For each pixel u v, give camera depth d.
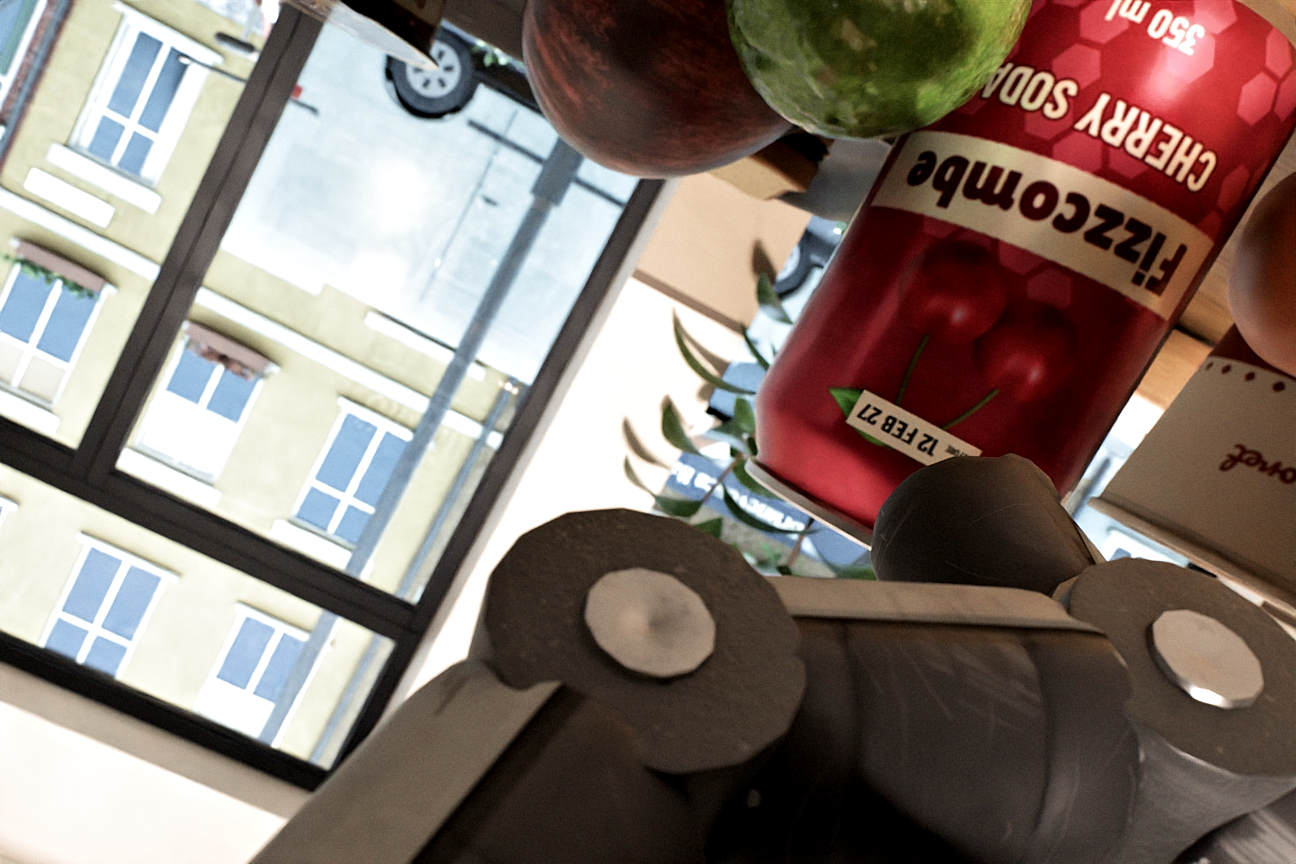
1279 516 0.337
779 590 0.070
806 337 0.250
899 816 0.065
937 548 0.114
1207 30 0.216
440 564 2.551
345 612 2.550
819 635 0.067
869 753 0.065
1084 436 0.234
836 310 0.244
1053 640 0.070
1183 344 0.551
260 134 2.326
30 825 2.439
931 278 0.230
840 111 0.212
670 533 0.070
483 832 0.054
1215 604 0.076
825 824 0.065
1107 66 0.219
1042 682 0.068
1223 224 0.230
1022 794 0.066
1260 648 0.074
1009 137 0.226
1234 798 0.068
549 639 0.063
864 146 0.510
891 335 0.233
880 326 0.235
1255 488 0.340
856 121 0.213
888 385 0.232
